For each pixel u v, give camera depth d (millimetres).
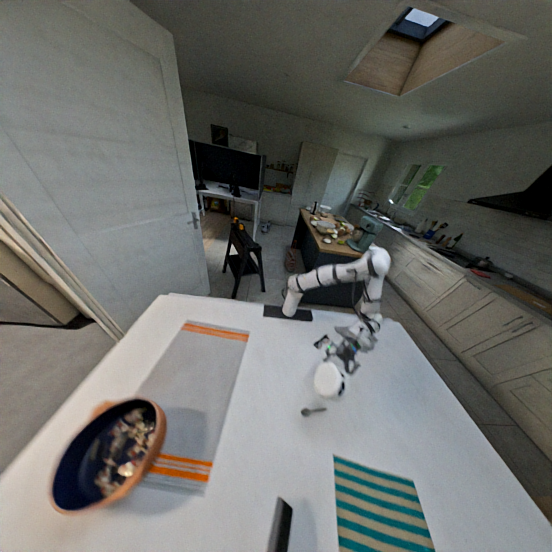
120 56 715
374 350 1017
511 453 1275
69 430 546
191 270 1634
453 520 535
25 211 648
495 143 2227
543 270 1713
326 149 3645
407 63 1783
